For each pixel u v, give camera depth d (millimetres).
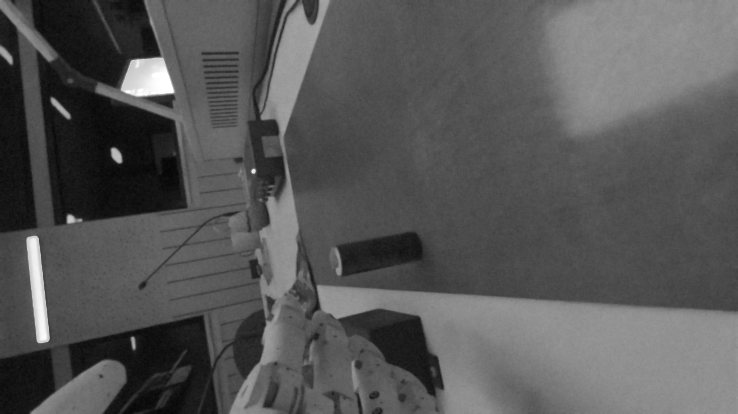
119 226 2688
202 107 881
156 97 1299
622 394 128
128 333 2818
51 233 2562
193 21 590
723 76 88
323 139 413
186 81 757
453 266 208
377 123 274
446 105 192
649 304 111
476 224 183
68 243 2580
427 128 212
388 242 233
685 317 106
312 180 490
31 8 2908
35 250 2491
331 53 347
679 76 96
